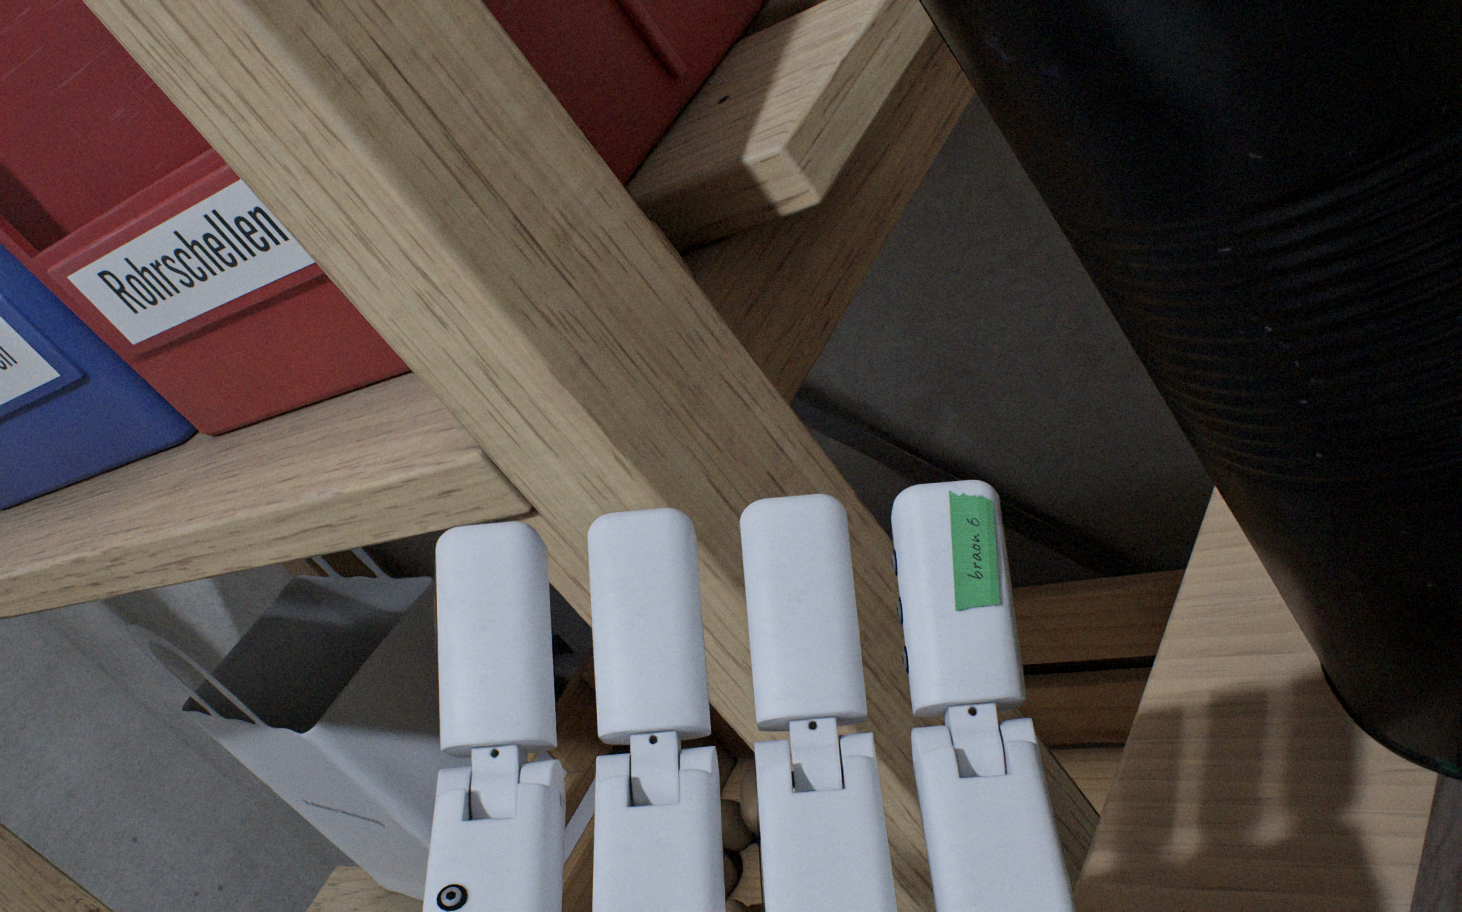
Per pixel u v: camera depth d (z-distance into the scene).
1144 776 0.325
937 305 0.734
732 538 0.309
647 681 0.195
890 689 0.338
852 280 0.402
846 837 0.181
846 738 0.194
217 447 0.437
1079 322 0.703
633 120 0.387
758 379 0.321
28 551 0.483
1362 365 0.219
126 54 0.447
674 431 0.301
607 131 0.380
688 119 0.396
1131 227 0.224
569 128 0.292
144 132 0.447
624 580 0.198
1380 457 0.230
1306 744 0.306
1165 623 0.649
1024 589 0.684
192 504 0.409
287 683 1.017
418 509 0.337
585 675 0.856
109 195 0.437
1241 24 0.191
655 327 0.302
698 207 0.365
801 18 0.402
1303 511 0.248
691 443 0.304
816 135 0.350
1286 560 0.266
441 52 0.273
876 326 0.762
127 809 1.634
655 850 0.182
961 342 0.745
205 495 0.408
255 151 0.270
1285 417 0.234
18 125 0.421
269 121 0.263
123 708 1.645
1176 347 0.240
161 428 0.458
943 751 0.189
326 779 0.893
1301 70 0.193
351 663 1.047
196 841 1.683
